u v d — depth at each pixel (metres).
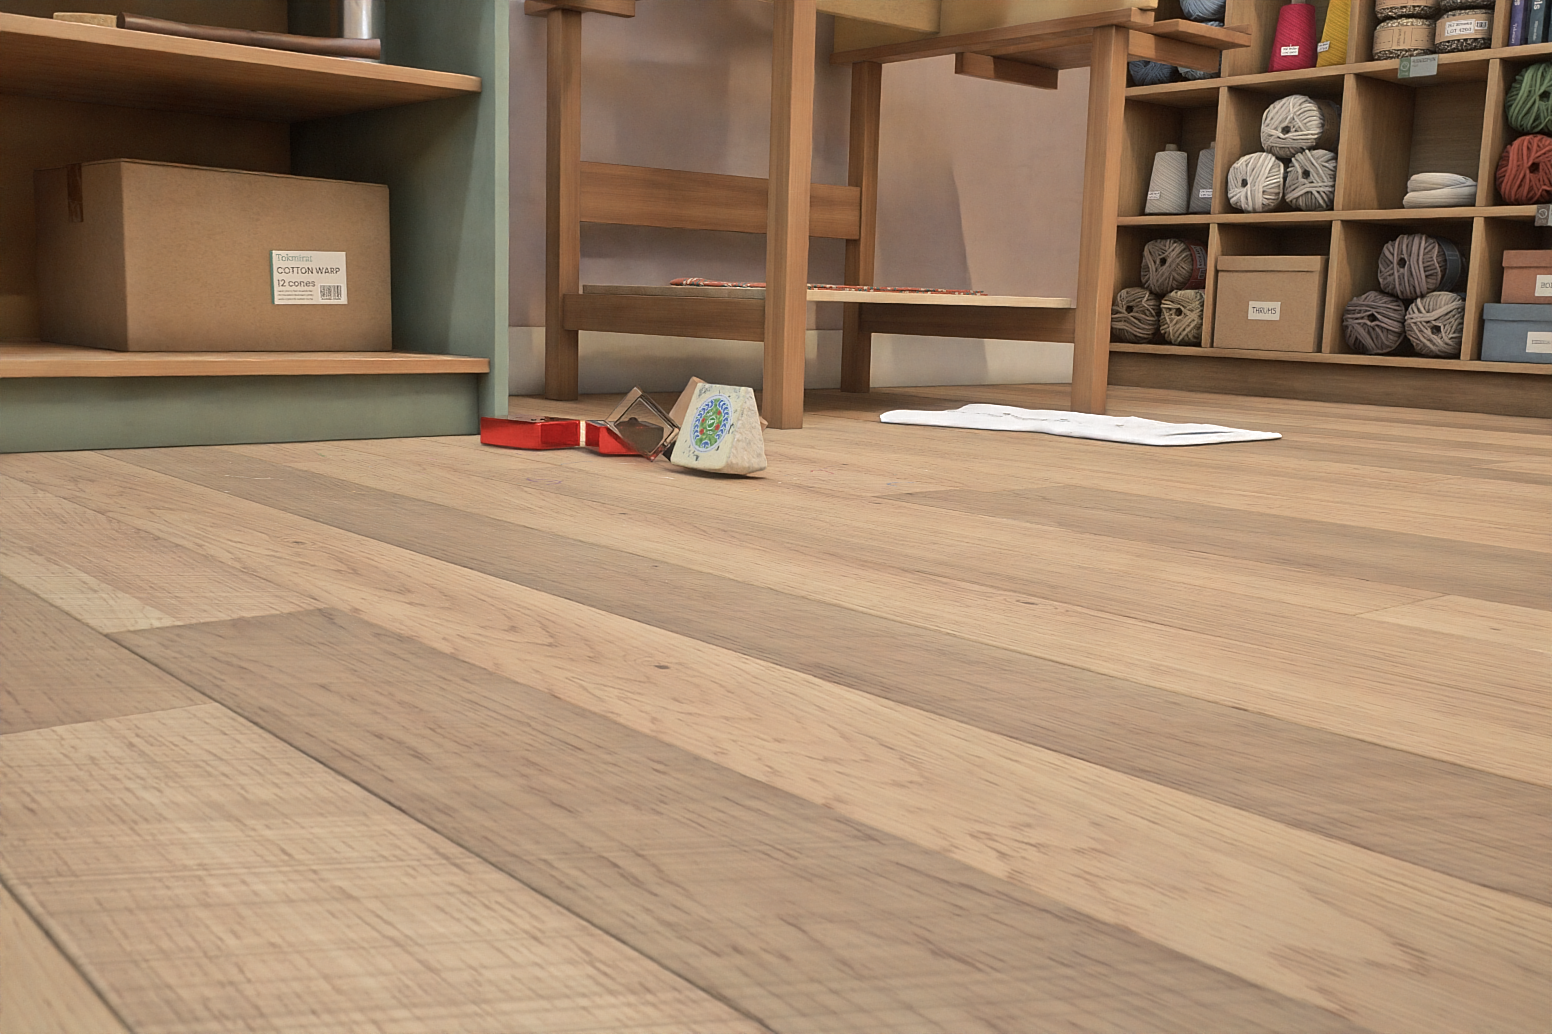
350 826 0.518
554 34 2.482
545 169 2.634
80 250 1.837
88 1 2.079
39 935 0.427
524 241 2.625
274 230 1.856
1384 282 3.047
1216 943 0.445
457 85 1.824
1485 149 2.865
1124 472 1.699
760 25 2.896
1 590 0.889
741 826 0.529
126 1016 0.381
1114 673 0.765
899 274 3.221
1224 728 0.673
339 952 0.420
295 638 0.789
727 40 2.851
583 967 0.415
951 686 0.732
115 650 0.754
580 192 2.535
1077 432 2.120
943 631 0.851
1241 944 0.445
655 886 0.473
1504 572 1.105
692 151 2.831
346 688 0.694
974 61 2.795
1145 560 1.112
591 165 2.542
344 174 2.152
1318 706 0.713
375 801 0.543
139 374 1.609
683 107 2.805
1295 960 0.435
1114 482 1.599
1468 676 0.782
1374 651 0.833
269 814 0.527
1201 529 1.276
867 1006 0.397
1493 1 2.872
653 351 2.821
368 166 2.094
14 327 2.071
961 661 0.784
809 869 0.491
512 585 0.949
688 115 2.815
